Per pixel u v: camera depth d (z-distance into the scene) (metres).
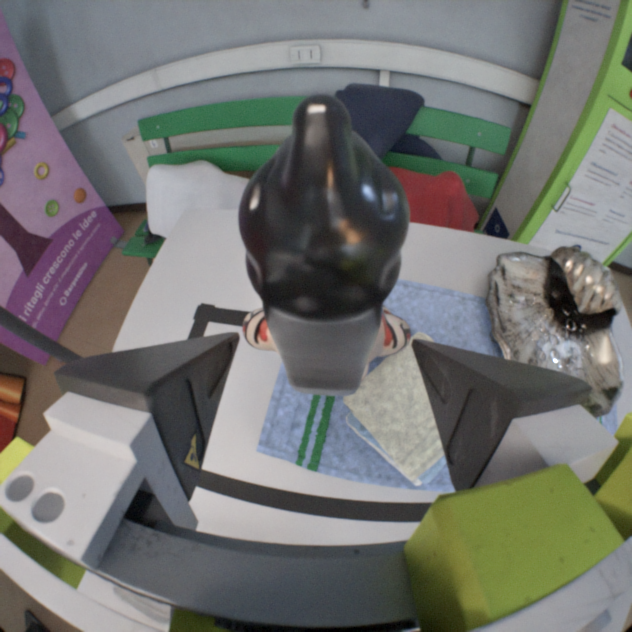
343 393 0.084
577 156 0.555
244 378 0.343
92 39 0.641
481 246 0.437
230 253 0.453
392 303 0.383
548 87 0.552
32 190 0.892
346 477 0.273
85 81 0.852
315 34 0.749
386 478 0.268
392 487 0.265
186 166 0.835
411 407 0.265
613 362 0.256
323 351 0.059
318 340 0.053
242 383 0.340
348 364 0.066
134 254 0.976
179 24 0.686
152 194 0.797
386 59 0.764
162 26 0.680
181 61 0.820
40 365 1.187
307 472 0.281
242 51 0.793
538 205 0.788
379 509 0.253
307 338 0.053
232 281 0.422
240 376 0.345
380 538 0.234
